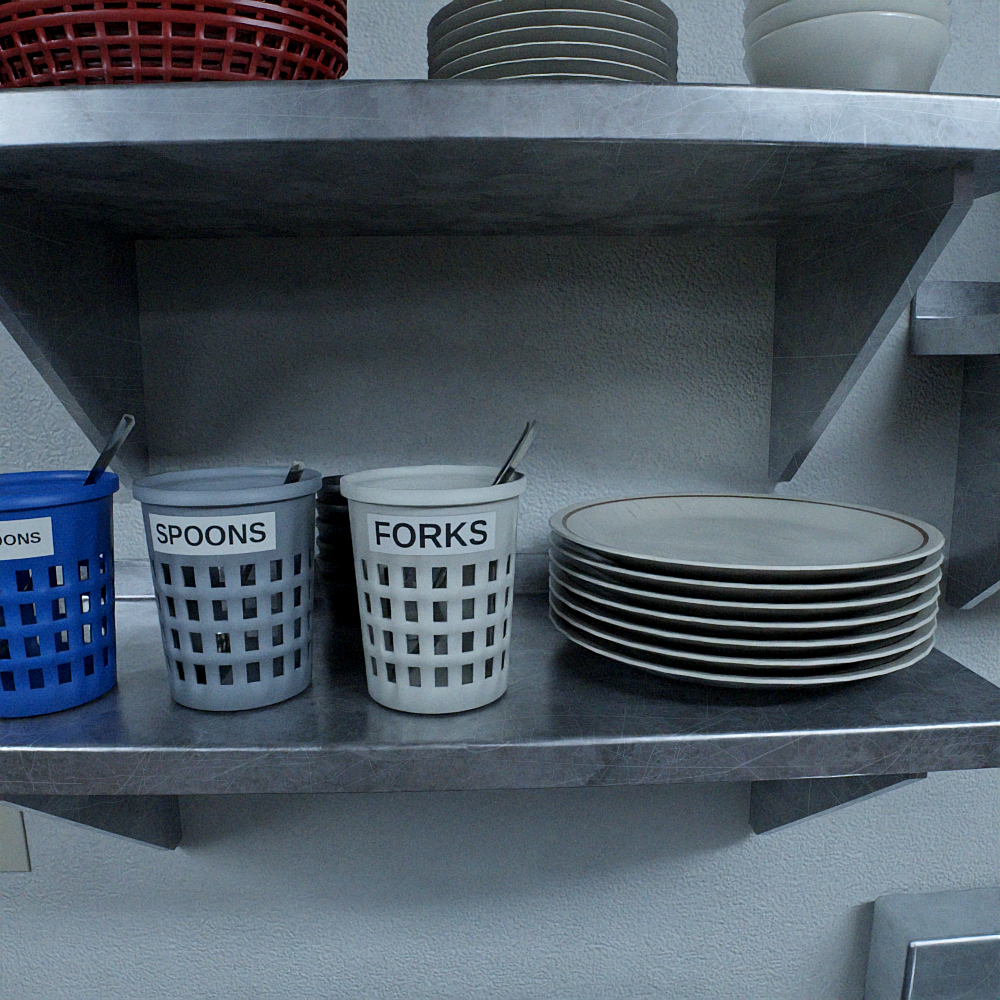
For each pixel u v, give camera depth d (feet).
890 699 1.594
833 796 1.947
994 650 2.505
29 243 1.653
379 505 1.477
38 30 1.378
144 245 2.206
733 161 1.411
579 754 1.453
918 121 1.300
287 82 1.254
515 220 2.006
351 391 2.294
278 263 2.229
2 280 1.554
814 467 2.385
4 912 2.512
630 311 2.290
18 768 1.416
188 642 1.531
